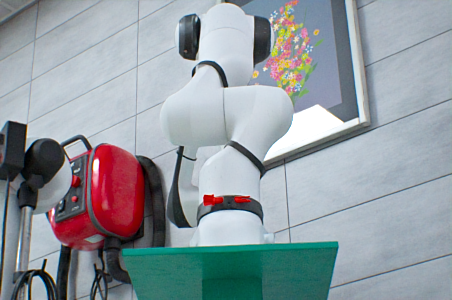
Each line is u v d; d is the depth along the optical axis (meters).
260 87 1.651
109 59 3.239
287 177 2.470
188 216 2.013
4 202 2.282
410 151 2.234
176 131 1.644
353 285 2.199
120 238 2.689
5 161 2.223
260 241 1.429
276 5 2.745
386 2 2.468
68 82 3.359
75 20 3.487
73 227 2.675
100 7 3.405
